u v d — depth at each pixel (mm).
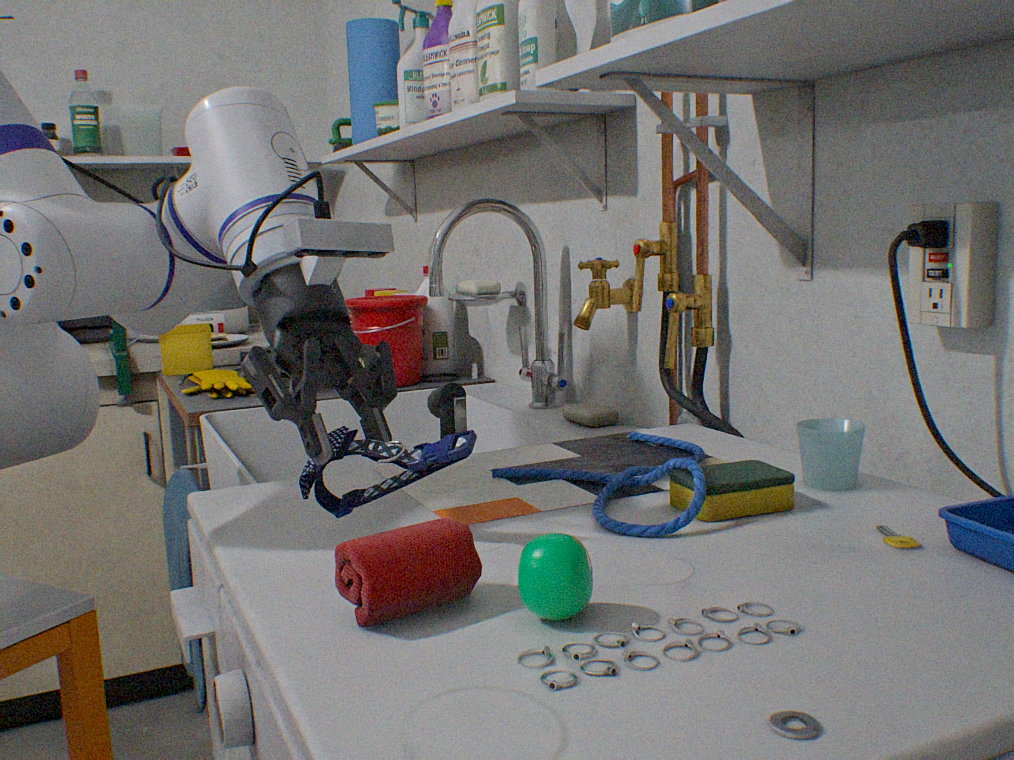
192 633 812
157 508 2318
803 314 1119
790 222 1124
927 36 818
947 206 876
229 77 2828
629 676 532
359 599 604
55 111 2644
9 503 2176
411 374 1904
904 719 475
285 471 1753
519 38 1420
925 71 929
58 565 2238
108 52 2681
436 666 553
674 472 844
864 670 529
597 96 1367
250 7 2827
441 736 476
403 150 2006
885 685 511
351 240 766
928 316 908
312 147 2958
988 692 499
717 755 450
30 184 765
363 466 1815
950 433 944
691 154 1287
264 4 2843
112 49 2685
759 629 582
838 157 1045
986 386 901
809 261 1096
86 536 2256
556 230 1661
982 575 661
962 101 894
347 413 1795
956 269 874
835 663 538
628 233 1450
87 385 1096
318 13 2913
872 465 1043
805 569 685
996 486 901
